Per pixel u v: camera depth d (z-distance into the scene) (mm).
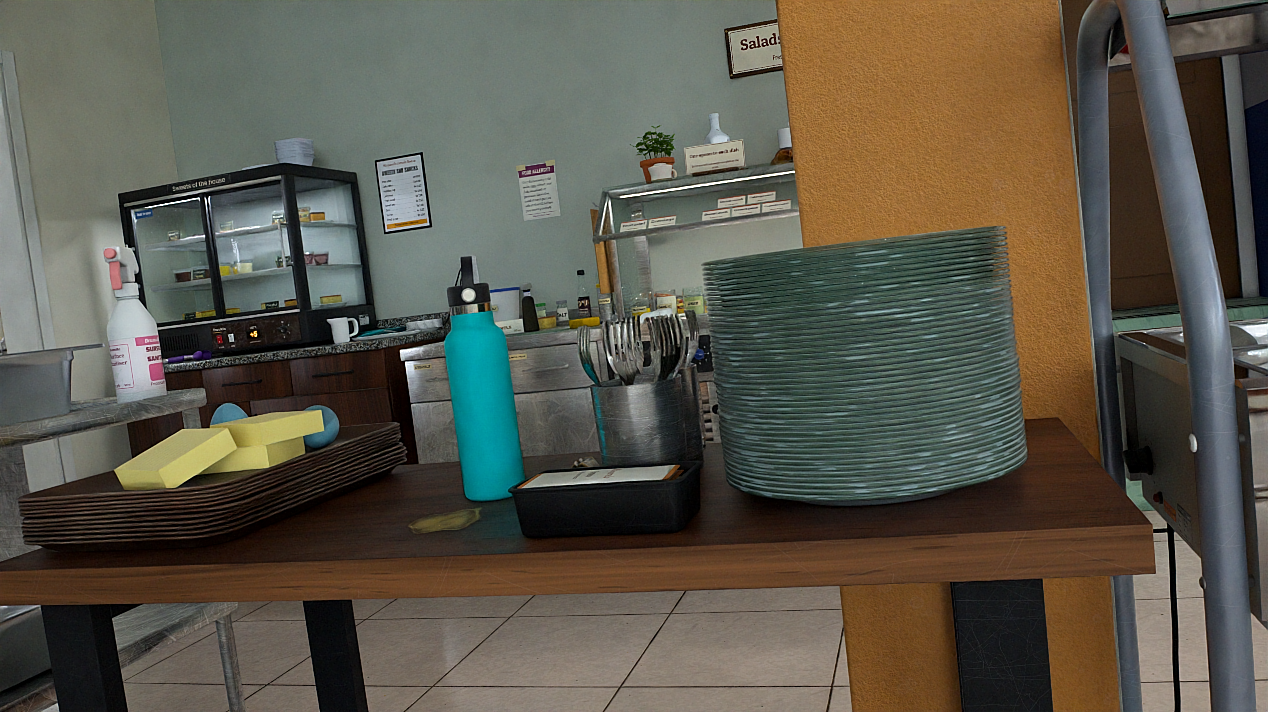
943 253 1266
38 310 3642
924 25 1245
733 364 919
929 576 788
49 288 3713
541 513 922
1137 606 2507
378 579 928
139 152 4228
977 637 794
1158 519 3229
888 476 843
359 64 4140
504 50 3958
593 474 941
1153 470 1314
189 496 1034
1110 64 1266
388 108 4123
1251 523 869
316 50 4190
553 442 3271
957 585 795
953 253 1263
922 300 833
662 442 1031
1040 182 1226
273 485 1114
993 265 1251
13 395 1299
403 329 4041
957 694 1315
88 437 3824
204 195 3763
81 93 3946
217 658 2975
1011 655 788
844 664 2383
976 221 1251
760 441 900
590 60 3865
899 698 1337
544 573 881
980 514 826
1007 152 1233
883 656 1338
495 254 4054
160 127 4365
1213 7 939
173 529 1038
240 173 3698
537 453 3290
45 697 1222
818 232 1307
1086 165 1306
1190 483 1126
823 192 1300
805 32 1286
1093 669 1264
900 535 794
